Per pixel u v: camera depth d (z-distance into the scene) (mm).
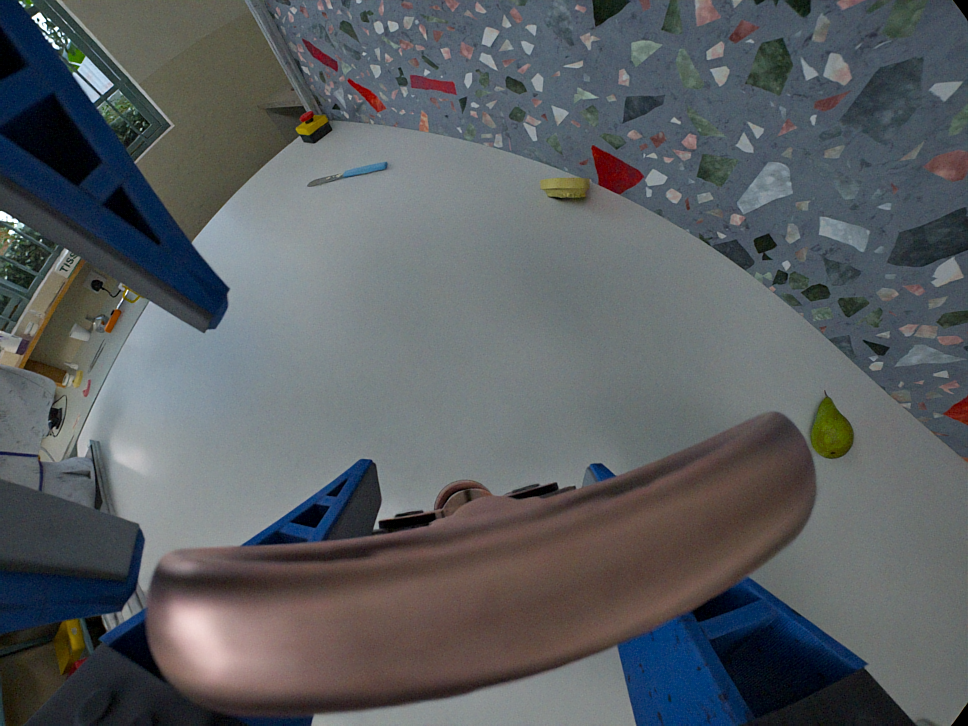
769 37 114
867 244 164
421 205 463
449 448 329
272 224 531
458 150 508
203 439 385
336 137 626
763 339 303
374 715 216
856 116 107
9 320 515
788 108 146
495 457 319
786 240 251
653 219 392
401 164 519
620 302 355
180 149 809
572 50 249
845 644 140
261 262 493
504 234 416
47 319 566
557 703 203
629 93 260
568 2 193
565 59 266
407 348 377
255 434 372
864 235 162
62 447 579
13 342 487
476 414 337
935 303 129
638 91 250
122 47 411
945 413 159
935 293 125
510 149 478
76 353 768
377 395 363
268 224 535
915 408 194
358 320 404
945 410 158
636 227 390
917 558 142
